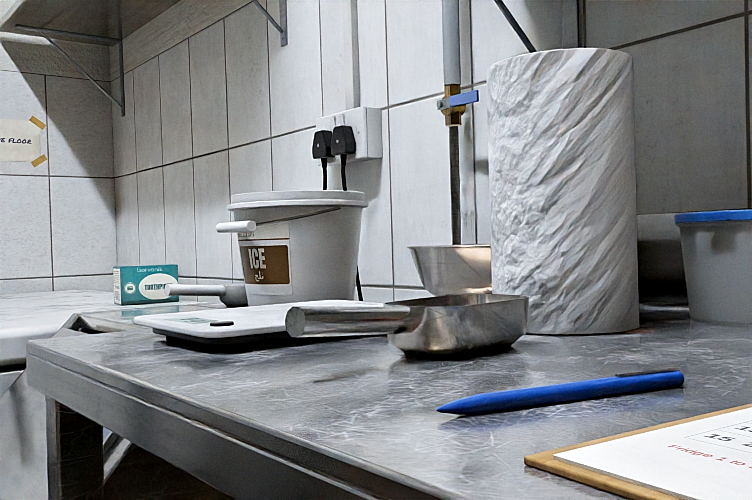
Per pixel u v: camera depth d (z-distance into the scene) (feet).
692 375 1.363
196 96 6.178
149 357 1.781
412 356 1.670
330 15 4.598
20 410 3.303
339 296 3.291
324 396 1.265
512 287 2.018
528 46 3.009
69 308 5.107
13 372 3.855
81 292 6.994
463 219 3.724
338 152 4.205
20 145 7.324
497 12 3.506
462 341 1.596
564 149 1.932
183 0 6.318
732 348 1.665
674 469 0.777
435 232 3.892
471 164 3.669
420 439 0.975
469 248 2.477
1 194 7.225
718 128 2.685
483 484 0.791
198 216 6.221
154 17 6.802
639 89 2.929
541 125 1.949
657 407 1.120
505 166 2.026
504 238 2.038
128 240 7.568
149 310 3.930
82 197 7.661
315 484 0.968
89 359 1.781
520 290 1.996
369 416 1.111
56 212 7.513
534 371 1.443
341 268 3.281
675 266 2.743
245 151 5.531
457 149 3.602
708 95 2.711
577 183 1.930
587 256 1.933
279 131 5.130
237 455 1.142
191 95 6.256
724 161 2.671
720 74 2.674
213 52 5.901
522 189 1.983
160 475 2.512
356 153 4.195
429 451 0.919
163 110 6.743
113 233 7.840
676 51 2.804
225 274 5.855
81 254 7.650
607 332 1.945
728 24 2.648
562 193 1.934
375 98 4.265
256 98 5.373
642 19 2.911
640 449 0.851
